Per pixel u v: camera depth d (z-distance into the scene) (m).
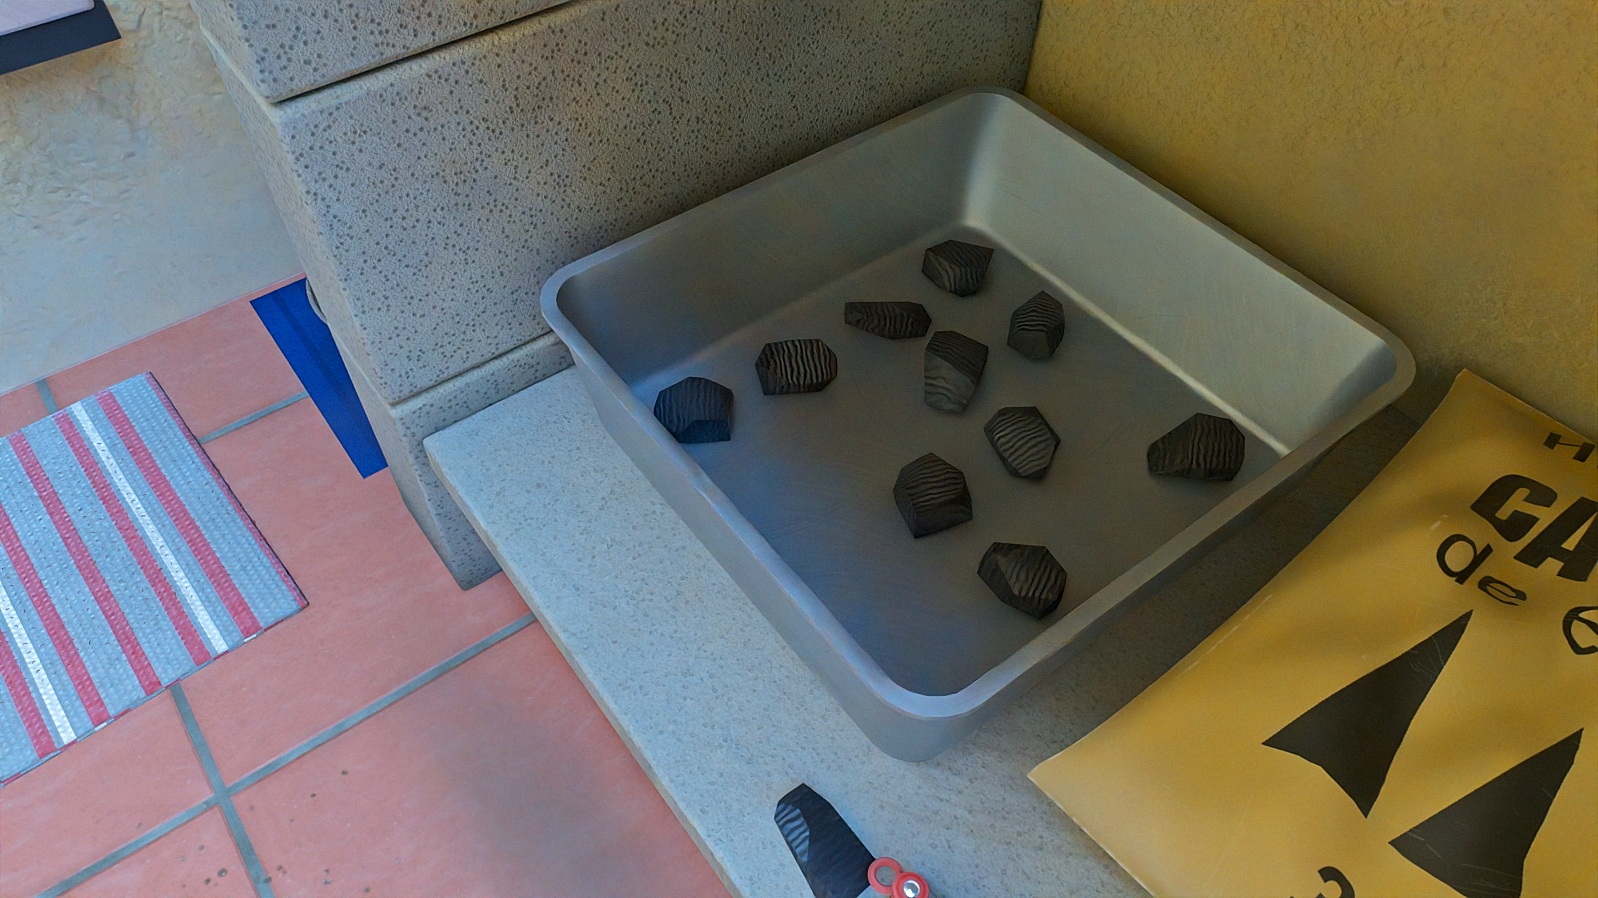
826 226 0.711
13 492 0.844
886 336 0.712
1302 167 0.665
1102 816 0.447
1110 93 0.758
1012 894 0.495
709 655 0.572
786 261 0.707
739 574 0.573
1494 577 0.465
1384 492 0.518
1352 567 0.476
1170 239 0.662
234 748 0.718
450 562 0.766
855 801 0.523
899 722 0.480
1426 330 0.648
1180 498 0.634
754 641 0.577
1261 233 0.711
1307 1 0.614
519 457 0.656
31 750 0.710
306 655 0.762
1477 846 0.394
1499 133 0.564
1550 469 0.512
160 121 0.857
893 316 0.694
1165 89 0.719
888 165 0.715
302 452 0.877
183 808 0.693
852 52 0.681
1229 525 0.567
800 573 0.601
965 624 0.581
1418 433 0.574
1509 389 0.624
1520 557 0.472
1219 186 0.720
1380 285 0.659
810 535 0.617
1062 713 0.552
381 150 0.529
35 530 0.822
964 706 0.446
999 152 0.745
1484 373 0.631
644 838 0.681
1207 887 0.423
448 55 0.519
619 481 0.645
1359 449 0.661
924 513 0.601
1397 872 0.401
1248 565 0.608
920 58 0.722
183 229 0.923
